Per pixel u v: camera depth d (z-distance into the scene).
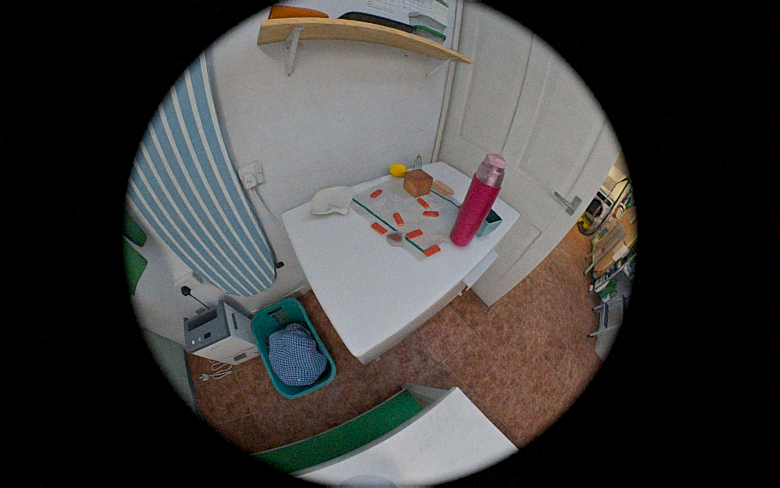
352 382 0.879
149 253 0.357
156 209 0.289
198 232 0.457
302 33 0.263
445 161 1.120
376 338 0.367
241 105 0.374
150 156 0.202
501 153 0.766
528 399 0.676
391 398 0.674
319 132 0.628
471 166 0.968
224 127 0.383
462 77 0.692
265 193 0.652
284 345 0.771
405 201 0.696
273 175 0.628
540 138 0.544
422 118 0.866
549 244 0.693
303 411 0.698
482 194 0.403
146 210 0.258
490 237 0.598
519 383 0.787
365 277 0.472
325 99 0.542
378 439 0.277
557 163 0.524
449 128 0.964
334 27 0.256
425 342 1.083
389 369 0.952
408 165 1.068
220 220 0.504
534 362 0.876
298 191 0.752
